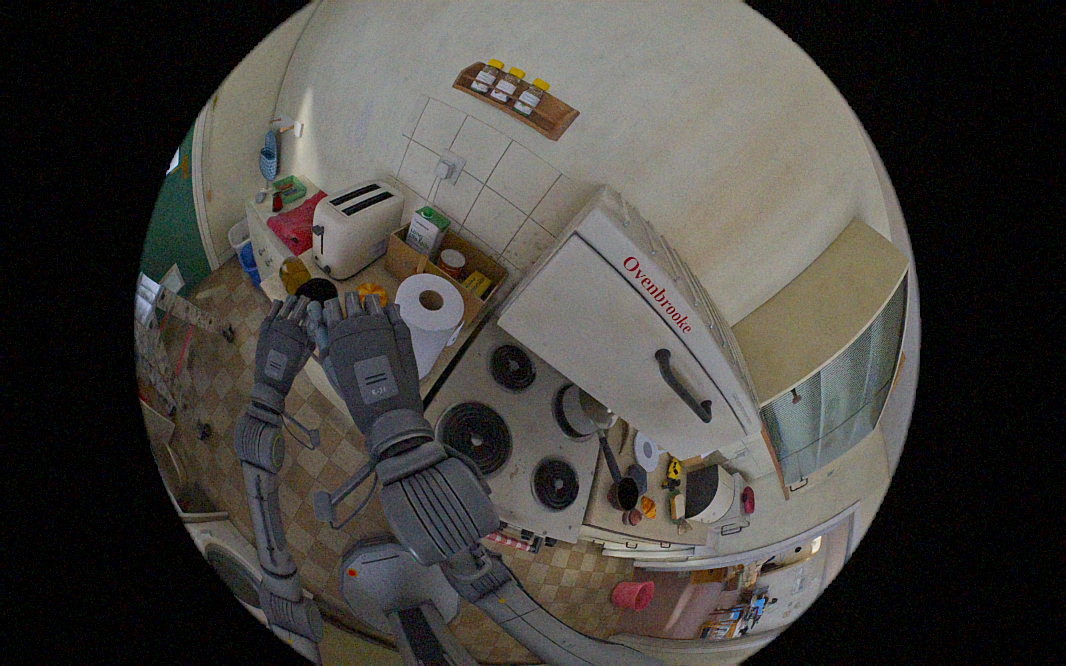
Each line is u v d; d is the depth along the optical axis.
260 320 0.878
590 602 1.001
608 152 0.445
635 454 0.800
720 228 0.446
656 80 0.280
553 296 0.303
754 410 0.299
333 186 0.714
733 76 0.170
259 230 0.502
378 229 0.524
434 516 0.120
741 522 0.729
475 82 0.356
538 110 0.373
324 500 0.115
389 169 0.619
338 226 0.400
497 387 0.669
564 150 0.474
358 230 0.448
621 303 0.276
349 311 0.214
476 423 0.561
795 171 0.235
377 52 0.299
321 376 0.648
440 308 0.400
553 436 0.682
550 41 0.276
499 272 0.728
